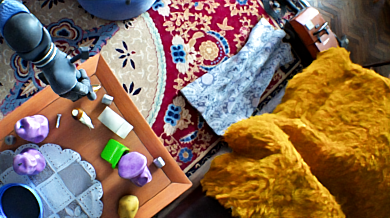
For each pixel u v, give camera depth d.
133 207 0.723
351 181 0.874
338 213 0.784
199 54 1.441
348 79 1.213
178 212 0.988
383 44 2.150
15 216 0.630
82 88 0.513
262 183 0.782
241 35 1.548
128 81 1.294
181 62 1.400
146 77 1.327
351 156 0.849
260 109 1.542
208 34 1.472
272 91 1.585
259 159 0.847
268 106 1.443
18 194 0.644
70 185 0.708
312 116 1.146
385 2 2.294
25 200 0.649
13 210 0.630
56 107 0.722
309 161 0.960
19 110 0.679
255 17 1.600
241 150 1.064
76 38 1.219
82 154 0.736
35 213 0.656
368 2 2.142
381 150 0.843
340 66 1.252
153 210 0.791
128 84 1.292
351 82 1.162
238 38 1.538
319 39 1.474
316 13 1.509
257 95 1.474
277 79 1.608
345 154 0.858
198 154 1.383
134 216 0.768
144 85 1.320
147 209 0.785
